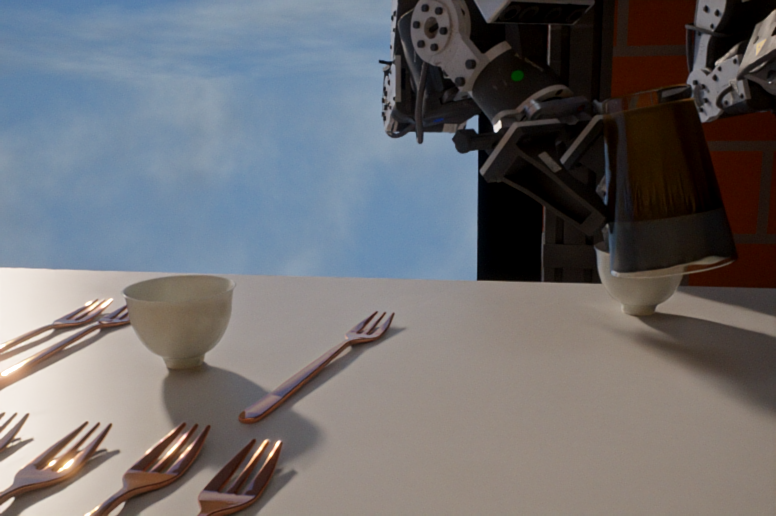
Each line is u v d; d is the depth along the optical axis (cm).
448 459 36.5
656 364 48.7
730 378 46.2
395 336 55.1
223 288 51.2
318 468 35.8
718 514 31.4
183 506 32.6
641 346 52.2
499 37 58.0
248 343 54.0
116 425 40.8
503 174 50.4
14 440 39.2
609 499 32.7
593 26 75.9
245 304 64.2
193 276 52.4
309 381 46.7
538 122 50.1
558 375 47.1
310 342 54.1
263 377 47.5
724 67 77.8
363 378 47.1
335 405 43.0
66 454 36.8
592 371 47.7
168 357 48.1
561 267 80.9
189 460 36.0
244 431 39.8
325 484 34.3
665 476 34.6
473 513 31.8
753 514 31.4
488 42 57.6
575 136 55.4
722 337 53.9
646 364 48.8
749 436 38.4
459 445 37.9
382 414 41.7
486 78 54.8
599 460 36.2
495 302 63.7
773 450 36.9
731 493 33.0
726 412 41.3
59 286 71.3
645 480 34.2
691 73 84.5
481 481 34.4
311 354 51.6
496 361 49.7
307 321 59.1
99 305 62.6
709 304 62.2
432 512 31.9
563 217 50.1
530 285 69.2
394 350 52.1
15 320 60.5
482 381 46.3
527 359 50.0
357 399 43.8
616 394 44.0
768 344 52.3
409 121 73.7
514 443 38.0
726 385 45.1
